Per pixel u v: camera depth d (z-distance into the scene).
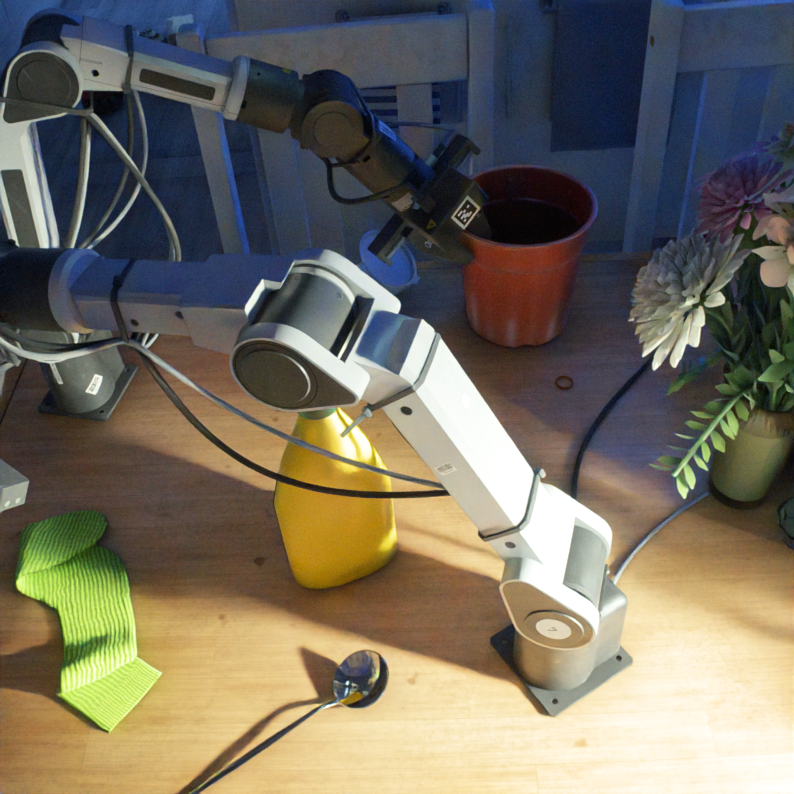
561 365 1.042
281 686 0.783
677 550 0.856
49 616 0.845
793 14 1.168
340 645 0.808
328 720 0.758
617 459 0.939
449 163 0.916
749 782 0.698
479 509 0.626
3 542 0.910
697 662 0.774
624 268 1.160
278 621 0.829
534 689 0.762
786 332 0.696
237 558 0.881
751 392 0.778
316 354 0.542
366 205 1.362
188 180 2.800
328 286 0.577
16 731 0.764
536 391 1.015
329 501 0.766
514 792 0.706
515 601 0.659
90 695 0.780
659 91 1.213
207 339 0.578
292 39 1.177
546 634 0.676
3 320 0.631
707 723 0.735
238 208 1.360
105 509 0.933
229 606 0.843
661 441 0.953
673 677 0.766
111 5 3.879
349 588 0.849
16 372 1.095
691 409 0.982
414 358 0.561
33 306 0.603
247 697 0.777
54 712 0.775
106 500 0.941
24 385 1.073
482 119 1.254
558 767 0.718
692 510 0.888
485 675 0.779
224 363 1.079
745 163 0.655
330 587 0.848
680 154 2.036
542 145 2.013
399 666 0.790
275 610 0.837
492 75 1.209
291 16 1.791
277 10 1.781
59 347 0.599
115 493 0.947
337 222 2.144
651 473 0.923
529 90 1.919
